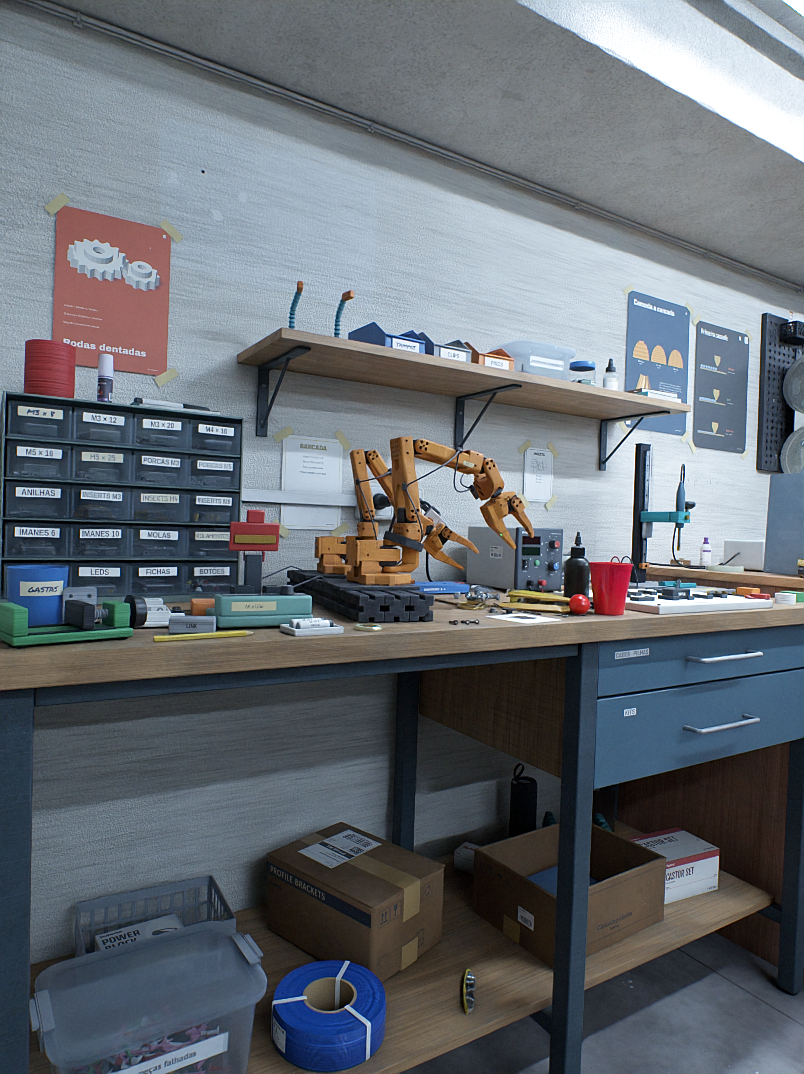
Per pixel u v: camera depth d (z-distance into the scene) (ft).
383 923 4.135
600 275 6.706
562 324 6.464
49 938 4.339
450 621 3.417
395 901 4.216
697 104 4.979
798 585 5.390
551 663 4.213
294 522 5.112
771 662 4.802
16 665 2.303
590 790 3.889
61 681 2.376
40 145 4.185
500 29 4.300
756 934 5.619
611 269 6.783
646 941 4.682
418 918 4.400
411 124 5.356
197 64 4.632
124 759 4.548
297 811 5.206
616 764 4.004
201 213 4.704
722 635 4.497
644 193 6.313
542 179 6.127
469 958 4.440
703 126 5.246
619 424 6.903
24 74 4.126
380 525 5.508
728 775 5.870
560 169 5.948
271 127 4.942
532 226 6.240
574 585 4.289
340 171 5.235
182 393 4.675
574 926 3.857
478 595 4.400
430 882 4.486
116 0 4.141
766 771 5.587
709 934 5.904
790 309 8.430
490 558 5.425
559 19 4.238
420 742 5.769
